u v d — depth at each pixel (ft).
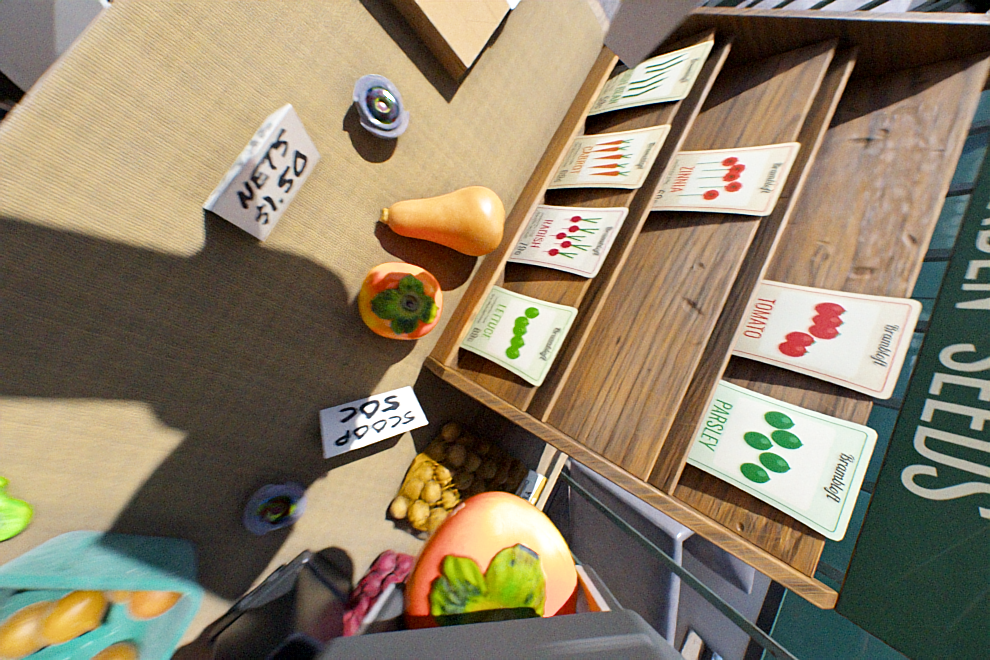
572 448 0.792
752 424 0.790
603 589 0.394
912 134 0.872
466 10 0.921
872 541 0.678
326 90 0.846
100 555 0.677
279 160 0.727
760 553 0.642
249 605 0.896
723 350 0.822
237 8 0.733
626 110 1.174
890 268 0.781
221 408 0.835
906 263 0.768
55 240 0.647
